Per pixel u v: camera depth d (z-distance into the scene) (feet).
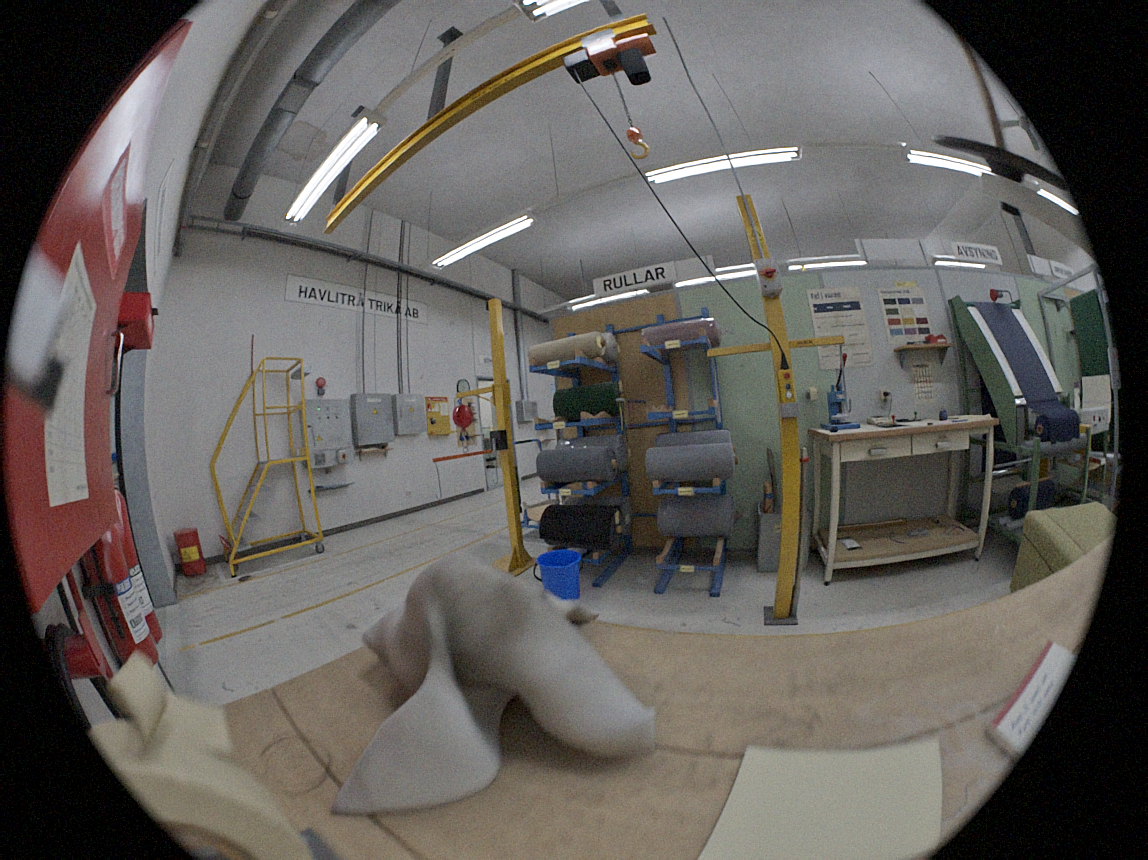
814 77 5.171
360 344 13.295
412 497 15.401
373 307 13.828
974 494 4.022
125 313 1.044
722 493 7.405
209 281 6.962
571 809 0.298
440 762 0.325
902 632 0.441
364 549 9.870
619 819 0.270
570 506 7.665
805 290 6.232
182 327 6.267
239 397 8.361
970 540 3.089
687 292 7.652
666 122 9.685
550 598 0.751
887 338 5.286
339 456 11.405
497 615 0.504
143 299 1.204
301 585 6.689
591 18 4.827
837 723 0.316
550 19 4.851
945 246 12.517
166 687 1.271
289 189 9.136
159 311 5.026
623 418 8.647
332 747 0.362
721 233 18.954
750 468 7.235
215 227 6.628
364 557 9.112
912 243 4.533
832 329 5.999
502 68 6.785
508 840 0.236
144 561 3.408
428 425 16.589
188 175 3.199
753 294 6.875
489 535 11.197
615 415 8.057
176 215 3.733
